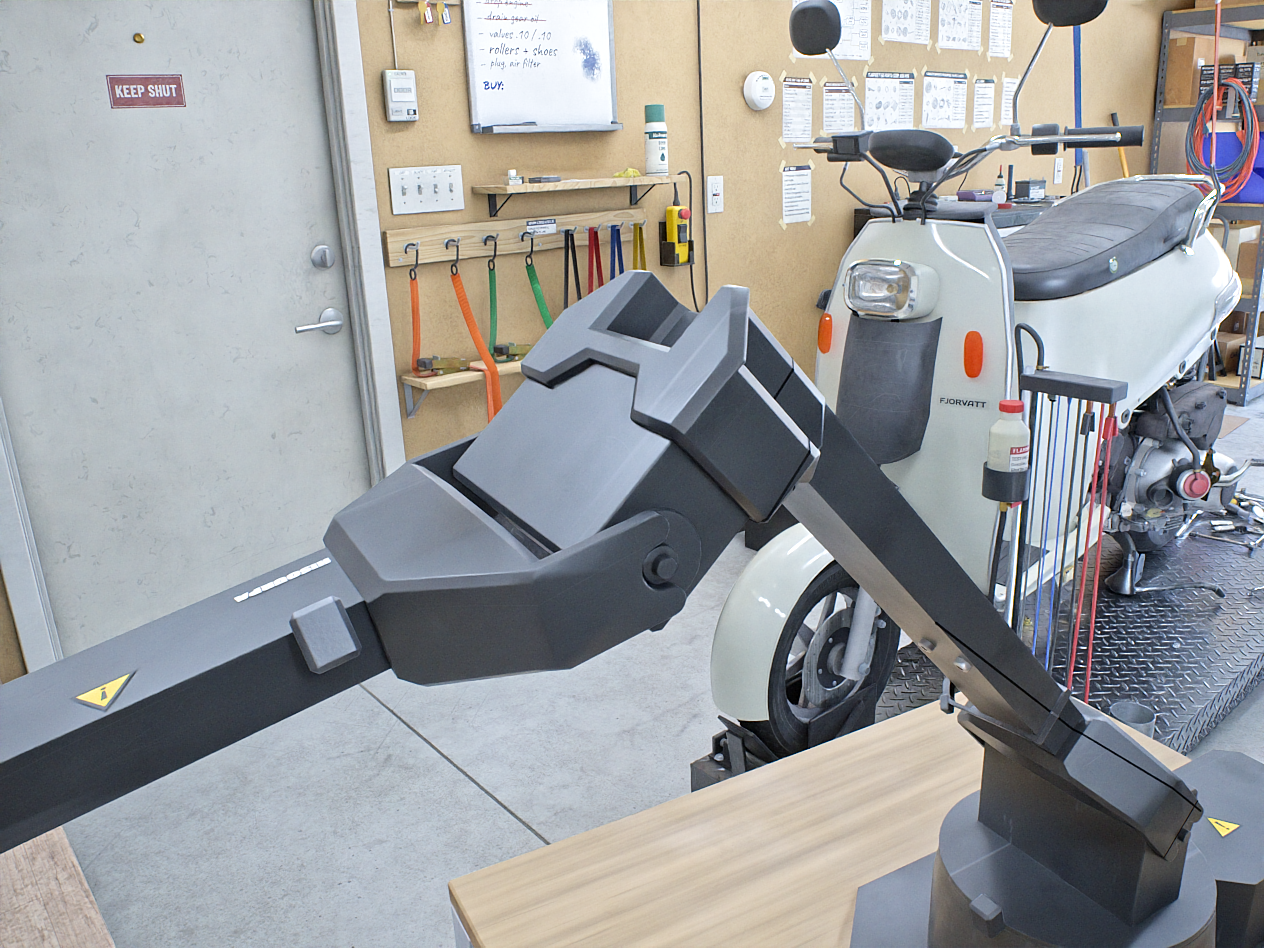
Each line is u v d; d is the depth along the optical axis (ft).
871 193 12.186
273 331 7.994
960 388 5.875
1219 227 16.342
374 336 8.333
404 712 8.297
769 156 10.928
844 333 6.469
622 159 9.656
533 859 1.959
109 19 6.762
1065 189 15.175
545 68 8.850
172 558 7.851
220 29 7.242
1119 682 7.106
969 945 1.449
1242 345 16.988
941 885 1.518
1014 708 1.222
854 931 1.702
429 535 0.805
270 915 6.052
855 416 6.089
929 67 12.407
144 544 7.687
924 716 2.395
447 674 0.773
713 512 0.814
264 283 7.865
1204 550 9.292
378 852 6.598
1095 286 6.725
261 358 7.978
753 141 10.726
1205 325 7.406
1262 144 15.465
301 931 5.916
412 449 8.853
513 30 8.565
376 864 6.483
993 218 11.238
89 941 1.907
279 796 7.227
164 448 7.635
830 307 6.658
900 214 5.999
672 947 1.724
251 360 7.929
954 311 5.832
